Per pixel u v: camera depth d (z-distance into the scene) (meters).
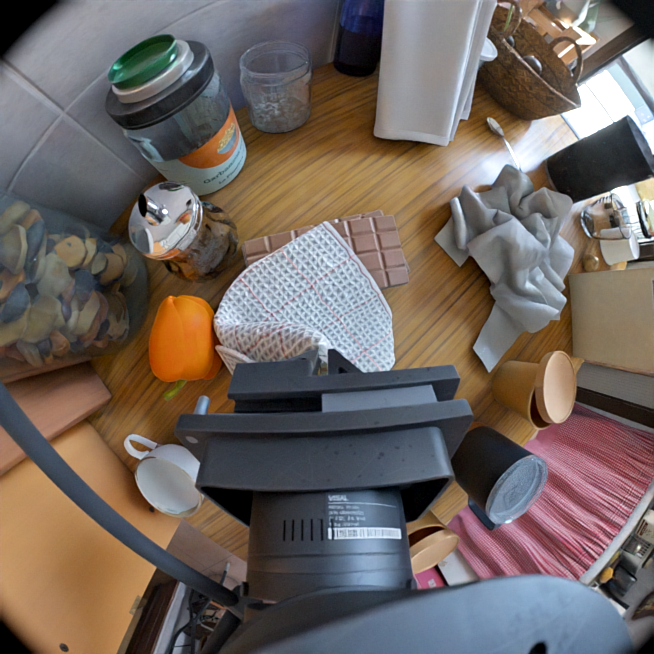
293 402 0.104
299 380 0.099
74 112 0.096
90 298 0.178
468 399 0.327
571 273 0.334
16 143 0.063
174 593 0.953
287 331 0.188
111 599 0.114
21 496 0.107
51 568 0.083
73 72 0.061
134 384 0.280
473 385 0.326
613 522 0.502
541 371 0.241
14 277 0.098
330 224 0.262
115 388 0.277
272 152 0.274
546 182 0.316
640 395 0.633
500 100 0.285
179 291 0.278
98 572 0.129
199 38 0.123
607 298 0.258
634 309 0.210
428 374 0.097
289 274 0.252
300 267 0.252
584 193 0.271
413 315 0.309
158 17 0.071
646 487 0.457
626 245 0.278
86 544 0.144
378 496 0.074
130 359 0.277
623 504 0.515
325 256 0.253
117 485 0.250
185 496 0.276
